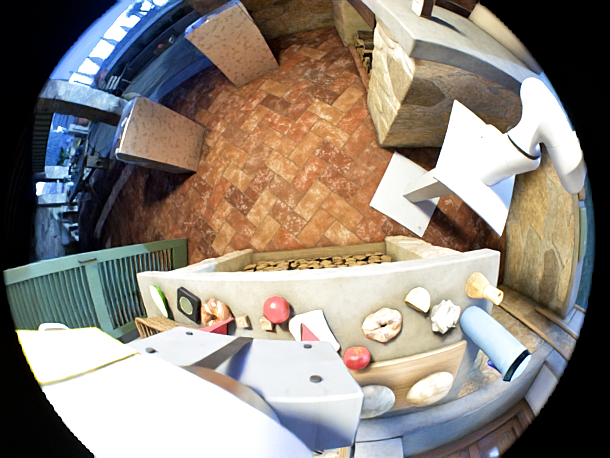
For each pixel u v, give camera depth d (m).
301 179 1.282
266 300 0.399
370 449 0.267
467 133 0.340
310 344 0.121
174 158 1.191
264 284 0.430
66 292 0.406
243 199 1.403
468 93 0.343
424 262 0.360
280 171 1.311
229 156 1.400
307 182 1.274
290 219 1.329
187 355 0.080
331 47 1.071
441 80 0.346
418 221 1.103
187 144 1.283
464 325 0.285
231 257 1.129
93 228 2.516
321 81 1.151
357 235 1.230
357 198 1.205
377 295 0.370
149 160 0.986
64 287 0.395
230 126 1.375
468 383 0.349
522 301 0.550
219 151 1.420
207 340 0.112
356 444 0.304
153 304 0.571
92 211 2.500
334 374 0.076
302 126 1.236
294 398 0.056
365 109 1.108
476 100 0.359
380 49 0.490
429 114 0.605
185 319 0.523
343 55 1.064
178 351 0.081
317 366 0.087
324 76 1.138
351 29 0.786
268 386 0.064
